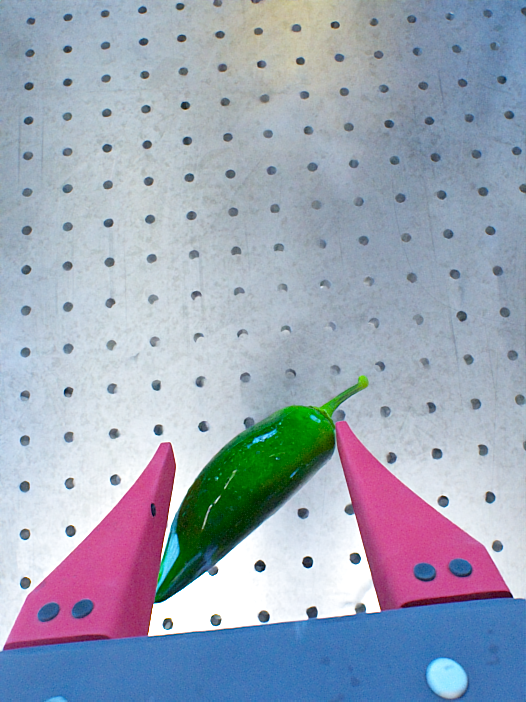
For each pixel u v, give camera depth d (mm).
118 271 298
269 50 324
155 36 328
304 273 295
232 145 312
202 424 292
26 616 103
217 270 297
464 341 285
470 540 107
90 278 298
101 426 281
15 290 297
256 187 306
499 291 290
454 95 315
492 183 303
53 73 325
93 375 287
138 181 309
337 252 297
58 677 81
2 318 294
